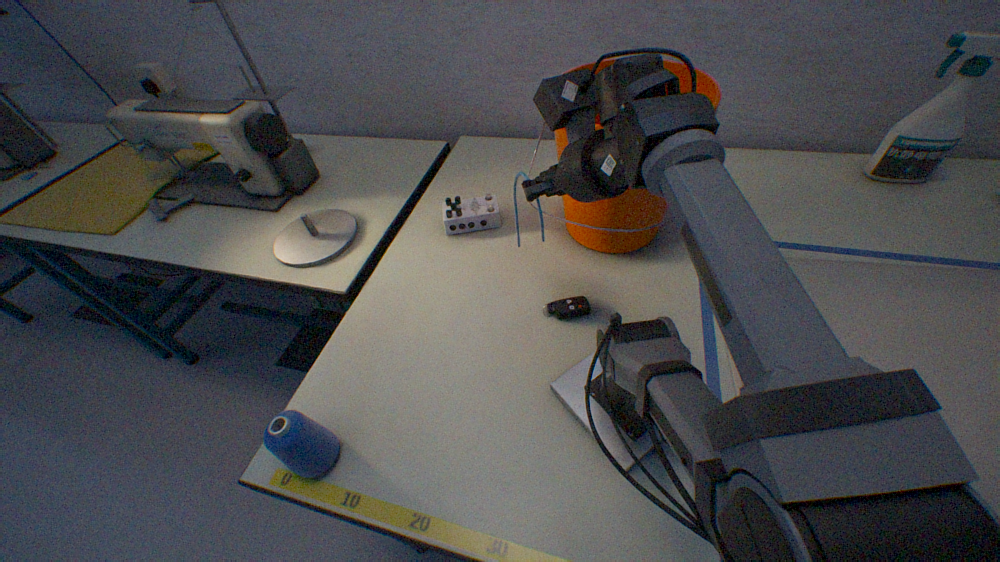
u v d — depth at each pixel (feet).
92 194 3.757
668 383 1.149
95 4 3.865
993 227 2.306
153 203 3.295
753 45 2.692
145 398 5.160
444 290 2.409
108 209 3.538
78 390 5.355
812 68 2.698
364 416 1.908
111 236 3.285
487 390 1.934
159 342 5.031
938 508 0.519
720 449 0.676
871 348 1.875
